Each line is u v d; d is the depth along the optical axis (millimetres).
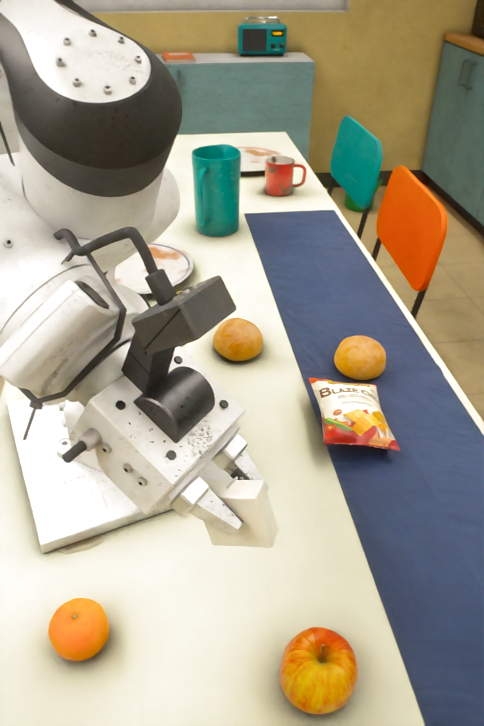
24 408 925
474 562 731
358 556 738
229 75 3063
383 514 790
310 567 725
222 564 727
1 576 708
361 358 994
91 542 749
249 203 1648
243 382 1013
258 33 3112
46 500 779
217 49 3277
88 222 399
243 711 590
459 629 660
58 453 838
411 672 621
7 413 943
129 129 337
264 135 2173
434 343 2440
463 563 730
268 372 1036
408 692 606
